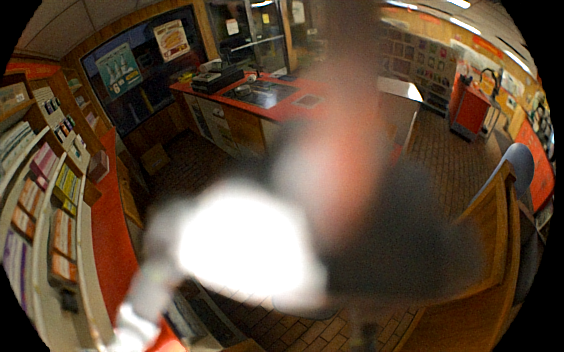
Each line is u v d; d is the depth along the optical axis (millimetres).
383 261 120
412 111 1209
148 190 1983
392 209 149
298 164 108
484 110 1176
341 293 112
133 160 2344
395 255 120
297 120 304
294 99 1182
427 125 2151
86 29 730
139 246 993
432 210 135
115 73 1614
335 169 70
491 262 268
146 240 233
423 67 2211
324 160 70
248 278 133
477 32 1388
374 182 72
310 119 62
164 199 230
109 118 1829
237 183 206
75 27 503
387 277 110
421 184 158
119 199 842
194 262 147
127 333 166
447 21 2367
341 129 56
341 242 118
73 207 502
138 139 2315
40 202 252
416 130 934
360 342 264
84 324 166
